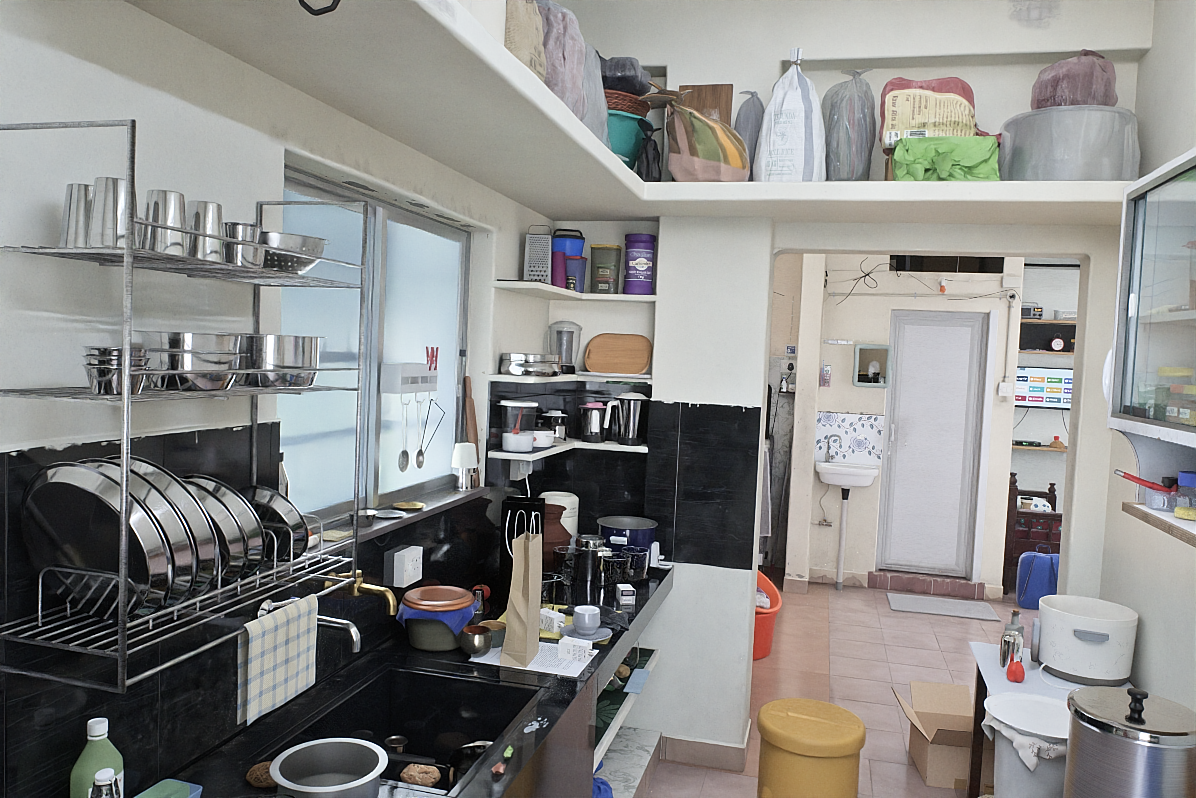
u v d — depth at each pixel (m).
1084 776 1.767
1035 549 6.103
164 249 1.253
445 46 1.548
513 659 2.231
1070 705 1.816
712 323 3.314
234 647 1.750
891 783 3.303
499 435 3.129
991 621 5.491
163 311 1.517
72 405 1.342
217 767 1.635
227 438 1.695
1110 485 3.078
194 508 1.275
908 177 2.838
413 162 2.383
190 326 1.584
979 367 6.008
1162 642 2.534
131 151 1.113
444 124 2.098
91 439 1.377
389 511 2.479
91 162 1.350
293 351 1.557
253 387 1.570
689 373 3.344
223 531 1.384
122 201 1.176
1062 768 2.130
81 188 1.229
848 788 2.797
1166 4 2.784
